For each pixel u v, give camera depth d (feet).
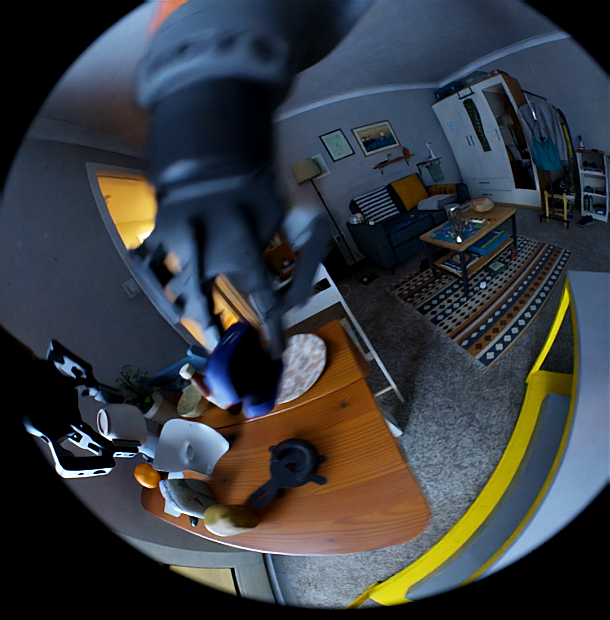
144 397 1.074
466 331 3.267
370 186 7.673
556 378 1.191
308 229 0.344
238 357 0.317
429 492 1.193
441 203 5.838
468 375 2.527
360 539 0.223
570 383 0.967
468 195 5.753
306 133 6.255
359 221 6.406
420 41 2.215
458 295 4.180
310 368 1.279
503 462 0.874
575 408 0.279
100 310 1.218
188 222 0.247
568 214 3.392
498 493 0.555
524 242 4.160
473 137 5.732
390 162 6.967
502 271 3.914
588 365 0.356
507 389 1.892
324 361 1.237
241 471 0.667
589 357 0.377
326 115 6.073
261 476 0.627
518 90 2.474
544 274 2.944
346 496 0.455
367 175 7.462
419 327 4.048
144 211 5.744
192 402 1.305
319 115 6.019
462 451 1.526
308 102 5.490
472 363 2.664
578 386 0.345
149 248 0.269
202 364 1.530
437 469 1.470
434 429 2.062
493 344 2.678
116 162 1.803
